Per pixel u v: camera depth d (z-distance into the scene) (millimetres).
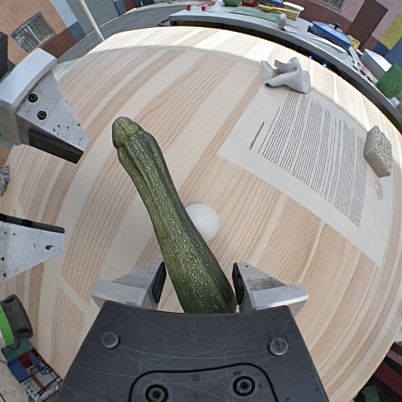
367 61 226
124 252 185
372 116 213
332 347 126
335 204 180
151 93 237
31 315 158
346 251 165
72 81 300
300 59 256
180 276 81
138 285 68
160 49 281
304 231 177
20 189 228
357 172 186
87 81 281
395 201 167
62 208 204
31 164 239
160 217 90
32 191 220
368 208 172
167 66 256
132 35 342
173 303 170
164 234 89
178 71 248
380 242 157
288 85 217
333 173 189
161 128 217
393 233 155
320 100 220
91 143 224
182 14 329
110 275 180
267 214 185
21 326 121
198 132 212
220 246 181
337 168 190
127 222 193
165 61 262
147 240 187
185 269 81
